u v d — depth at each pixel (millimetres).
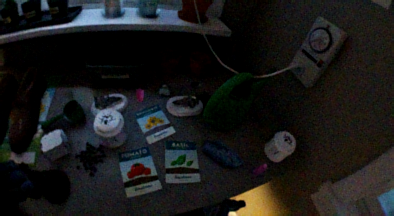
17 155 176
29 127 227
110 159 301
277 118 582
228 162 367
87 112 364
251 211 709
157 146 367
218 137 438
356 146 286
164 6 570
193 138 414
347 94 322
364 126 271
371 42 244
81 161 261
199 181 326
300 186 448
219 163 377
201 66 564
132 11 458
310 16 409
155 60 629
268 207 590
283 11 511
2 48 267
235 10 642
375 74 243
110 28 367
